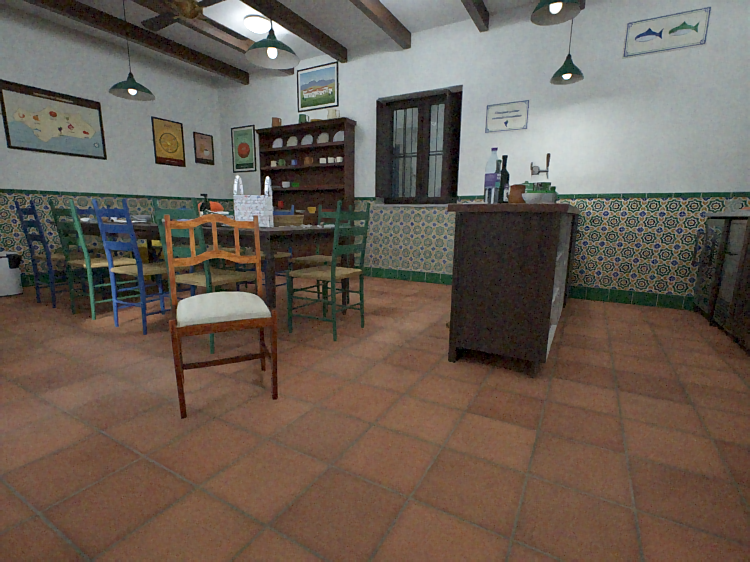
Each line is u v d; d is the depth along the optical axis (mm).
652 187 3515
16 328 2758
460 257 2091
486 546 988
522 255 1928
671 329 2915
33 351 2314
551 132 3852
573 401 1766
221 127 6185
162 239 2324
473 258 2056
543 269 1889
